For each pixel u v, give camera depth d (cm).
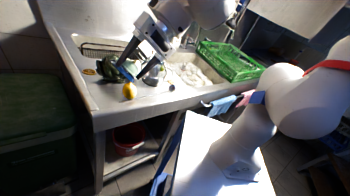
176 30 41.3
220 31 162.4
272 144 227.1
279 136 248.2
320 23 119.8
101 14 94.2
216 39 167.3
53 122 75.7
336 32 151.1
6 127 68.7
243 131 46.9
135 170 132.9
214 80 128.3
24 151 77.9
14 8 79.5
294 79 36.5
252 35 196.8
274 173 188.5
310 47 232.8
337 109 30.5
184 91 89.5
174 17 39.7
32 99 79.9
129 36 110.7
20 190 97.9
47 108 78.8
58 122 76.5
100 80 71.3
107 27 100.0
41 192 96.3
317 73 32.7
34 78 88.7
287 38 249.4
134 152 118.3
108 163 110.9
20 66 94.5
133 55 115.4
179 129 78.9
